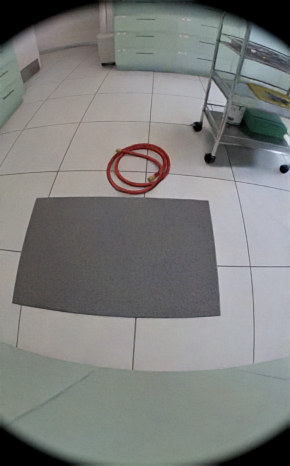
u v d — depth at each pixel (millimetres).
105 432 137
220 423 154
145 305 724
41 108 1336
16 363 338
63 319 695
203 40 1236
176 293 745
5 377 224
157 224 868
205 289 752
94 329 686
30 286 736
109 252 810
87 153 1062
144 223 868
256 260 811
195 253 815
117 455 95
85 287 746
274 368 398
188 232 855
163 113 1256
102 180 975
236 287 761
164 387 346
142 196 936
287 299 732
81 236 837
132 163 1027
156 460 90
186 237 845
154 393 301
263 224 890
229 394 262
